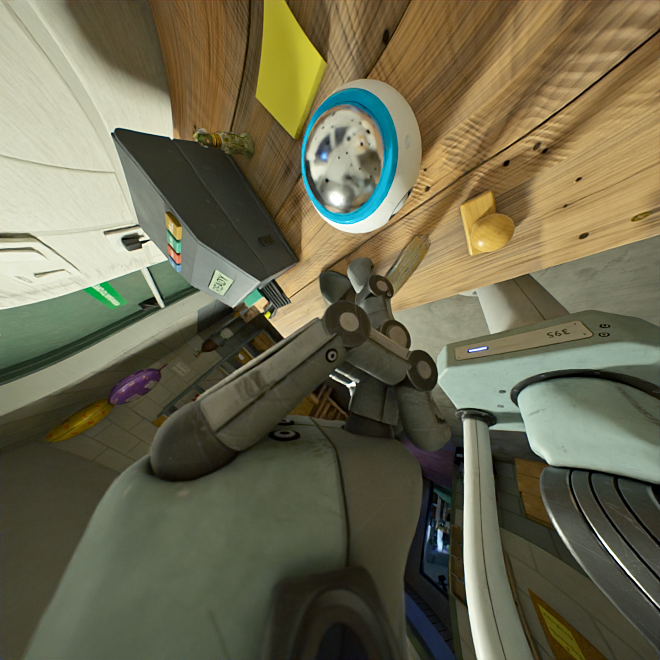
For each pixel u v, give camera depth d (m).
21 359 0.673
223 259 0.217
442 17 0.098
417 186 0.169
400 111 0.094
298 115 0.165
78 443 1.363
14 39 0.159
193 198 0.191
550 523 1.298
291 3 0.121
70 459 1.278
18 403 0.684
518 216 0.144
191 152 0.193
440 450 2.730
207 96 0.197
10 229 0.240
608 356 0.166
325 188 0.118
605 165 0.103
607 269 0.590
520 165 0.122
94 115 0.201
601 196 0.111
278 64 0.142
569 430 0.174
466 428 0.344
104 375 1.057
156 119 0.238
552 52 0.090
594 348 0.169
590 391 0.174
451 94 0.115
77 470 1.243
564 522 0.140
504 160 0.125
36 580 0.814
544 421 0.199
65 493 1.084
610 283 0.608
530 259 0.159
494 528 0.210
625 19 0.083
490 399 0.308
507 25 0.091
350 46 0.121
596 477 0.145
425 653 1.308
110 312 0.840
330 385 3.112
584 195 0.114
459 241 0.183
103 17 0.167
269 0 0.121
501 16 0.091
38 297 0.345
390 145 0.100
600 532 0.126
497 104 0.108
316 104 0.159
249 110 0.188
